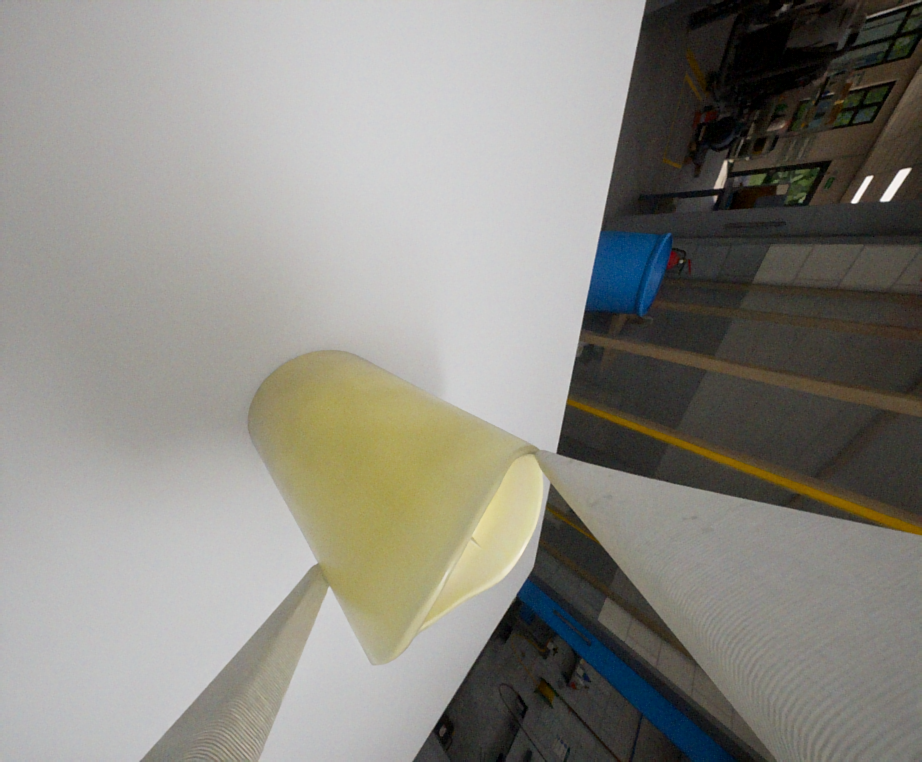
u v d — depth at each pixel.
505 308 0.256
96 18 0.070
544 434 0.481
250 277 0.111
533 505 0.111
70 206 0.077
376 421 0.085
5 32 0.063
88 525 0.100
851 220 1.674
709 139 3.886
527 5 0.164
